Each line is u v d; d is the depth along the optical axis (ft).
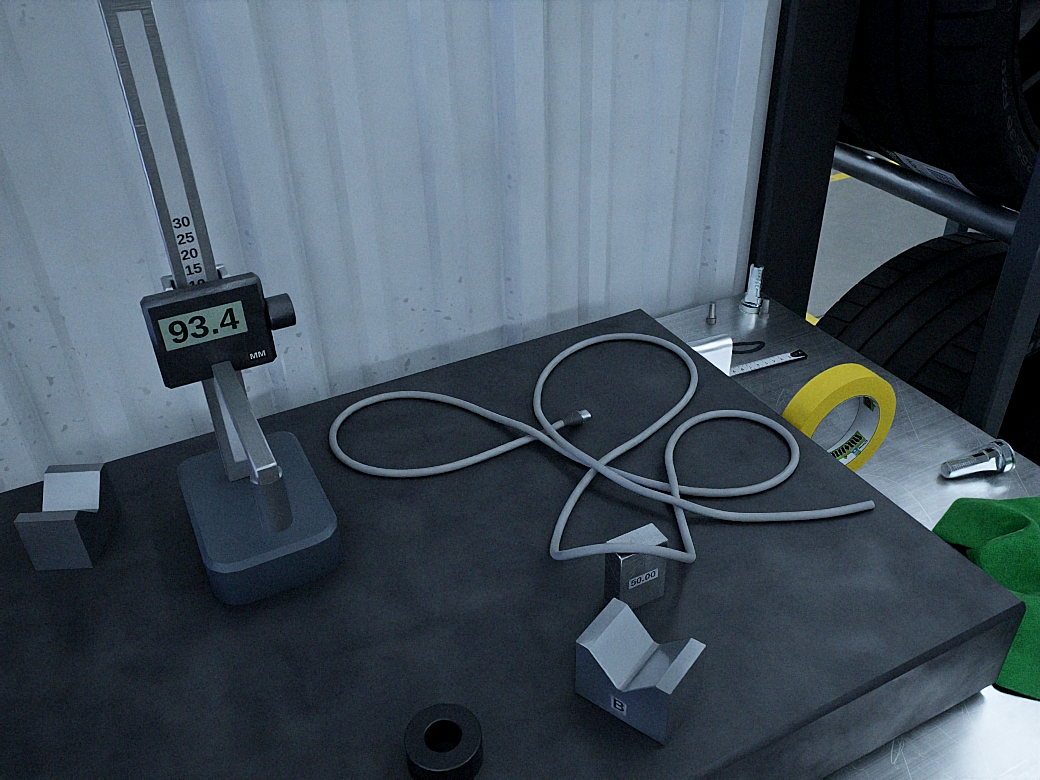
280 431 2.271
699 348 2.976
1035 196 3.205
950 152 3.421
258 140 2.505
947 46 3.091
